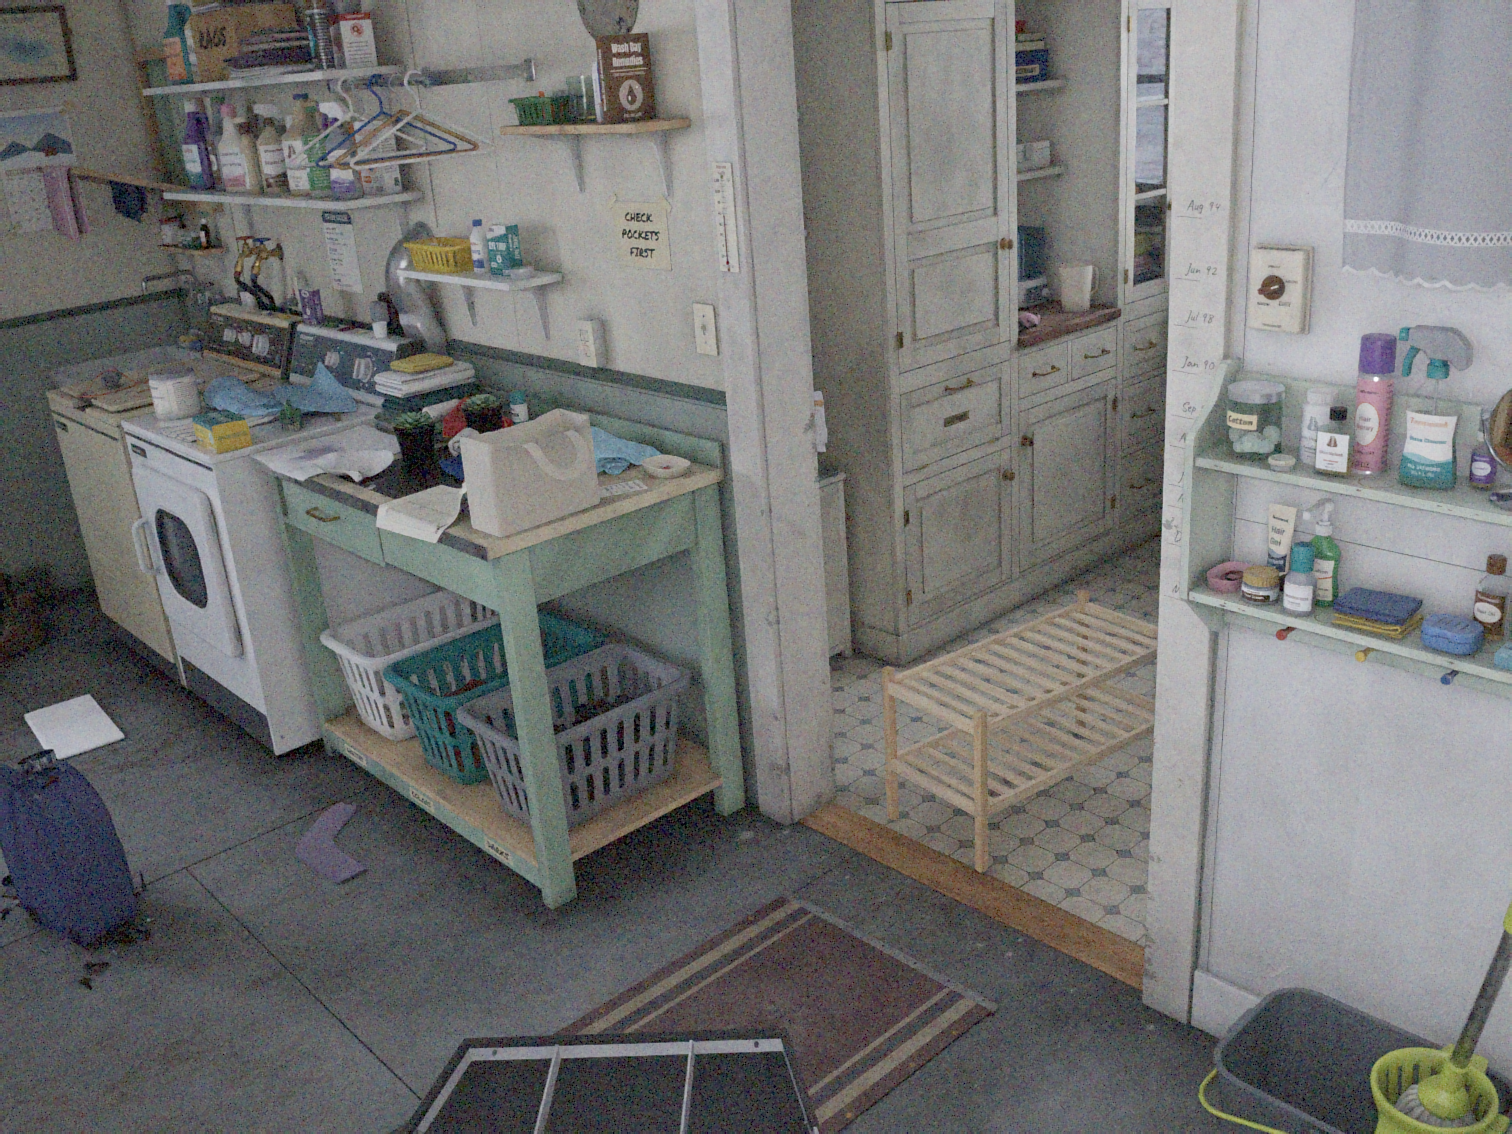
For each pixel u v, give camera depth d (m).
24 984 2.975
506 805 3.296
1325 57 1.912
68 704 4.323
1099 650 3.356
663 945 2.971
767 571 3.151
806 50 3.754
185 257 5.194
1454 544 1.982
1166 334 4.863
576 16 3.103
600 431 3.303
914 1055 2.587
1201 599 2.178
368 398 3.962
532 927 3.065
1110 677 3.230
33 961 3.054
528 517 2.858
